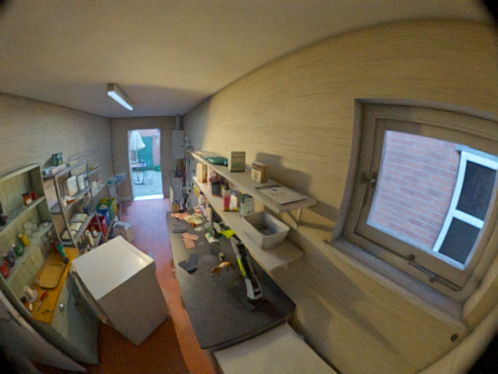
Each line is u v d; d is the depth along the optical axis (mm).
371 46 369
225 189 1191
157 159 7912
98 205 2558
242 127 1302
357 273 509
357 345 405
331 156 631
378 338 330
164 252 2492
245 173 1136
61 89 770
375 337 345
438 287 228
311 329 690
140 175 6978
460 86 138
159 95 1793
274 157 977
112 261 1082
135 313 976
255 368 490
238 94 1320
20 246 401
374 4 219
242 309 858
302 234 804
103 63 659
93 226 1782
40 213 818
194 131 2977
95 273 887
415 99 294
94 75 782
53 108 1037
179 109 3141
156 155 7840
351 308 499
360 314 451
